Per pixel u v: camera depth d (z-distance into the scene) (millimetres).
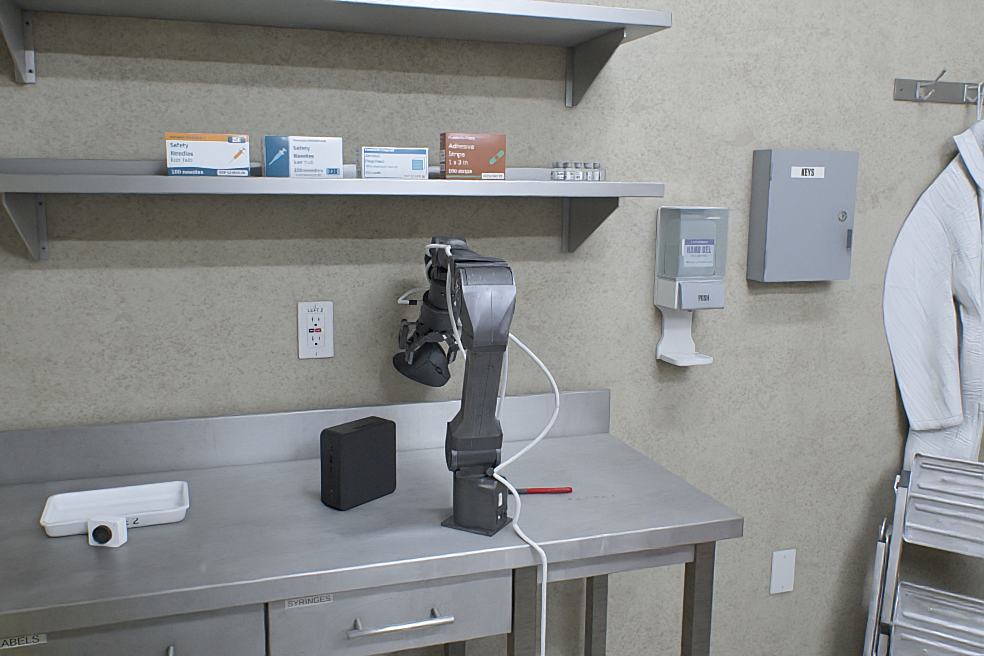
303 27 1590
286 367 1697
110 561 1234
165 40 1538
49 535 1312
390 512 1432
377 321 1741
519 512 1342
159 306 1604
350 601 1270
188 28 1547
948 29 2077
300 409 1719
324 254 1686
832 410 2144
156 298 1601
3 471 1536
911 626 2029
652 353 1955
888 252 2124
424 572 1261
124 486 1542
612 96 1828
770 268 1938
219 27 1563
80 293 1558
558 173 1595
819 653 2254
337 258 1696
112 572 1199
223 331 1648
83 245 1548
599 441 1849
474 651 1928
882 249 2116
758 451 2092
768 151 1904
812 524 2180
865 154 2057
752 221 1971
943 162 2135
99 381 1591
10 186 1260
